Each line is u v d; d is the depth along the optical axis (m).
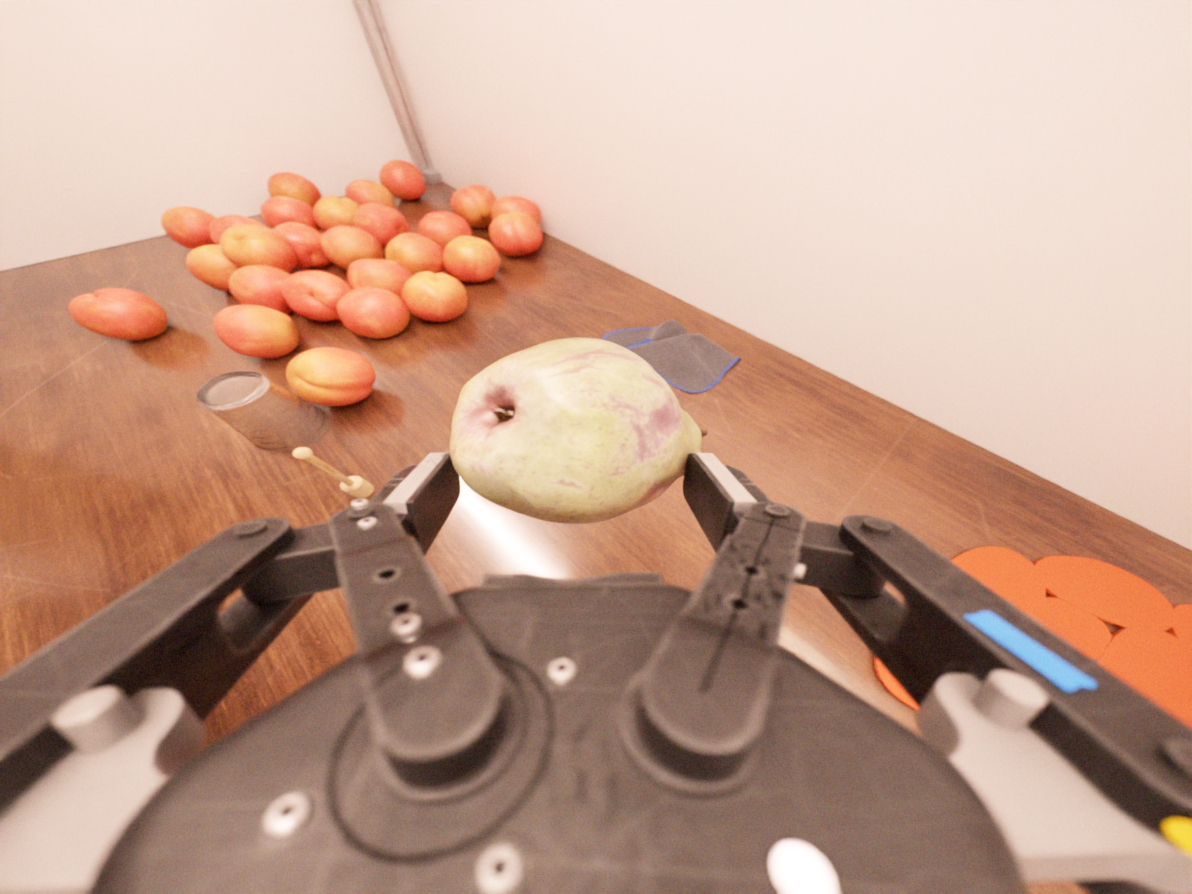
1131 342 0.305
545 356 0.109
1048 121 0.264
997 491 0.405
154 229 0.739
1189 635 0.316
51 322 0.582
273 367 0.521
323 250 0.616
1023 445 0.408
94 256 0.702
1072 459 0.385
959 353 0.394
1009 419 0.401
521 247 0.656
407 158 0.883
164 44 0.592
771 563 0.067
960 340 0.386
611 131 0.508
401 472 0.119
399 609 0.058
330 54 0.696
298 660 0.310
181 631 0.060
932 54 0.280
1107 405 0.340
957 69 0.277
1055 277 0.311
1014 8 0.245
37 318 0.588
